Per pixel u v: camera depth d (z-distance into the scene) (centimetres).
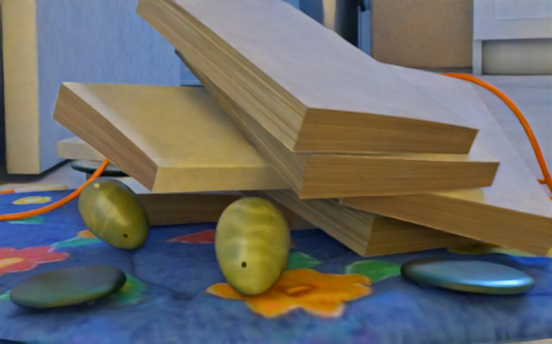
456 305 43.2
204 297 44.7
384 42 270.3
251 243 43.8
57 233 64.3
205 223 63.5
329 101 44.9
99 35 115.9
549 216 47.7
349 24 282.2
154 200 63.1
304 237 58.3
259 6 58.5
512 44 223.7
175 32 54.4
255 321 42.9
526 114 137.1
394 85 50.5
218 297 44.8
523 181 50.9
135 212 56.0
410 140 46.5
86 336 43.1
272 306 43.8
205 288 47.0
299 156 46.2
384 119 45.4
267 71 46.8
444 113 48.4
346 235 51.8
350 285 45.8
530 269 48.7
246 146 52.0
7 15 91.2
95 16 114.0
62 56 99.6
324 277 47.7
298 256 52.3
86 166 71.5
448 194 48.0
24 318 45.6
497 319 42.9
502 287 42.3
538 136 112.6
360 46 286.2
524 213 47.7
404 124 46.0
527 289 42.8
